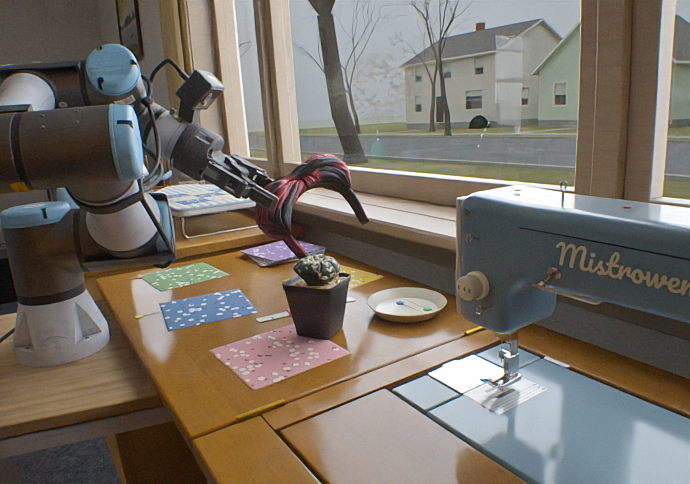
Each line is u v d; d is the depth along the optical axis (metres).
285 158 1.621
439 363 0.567
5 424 0.528
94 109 0.470
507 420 0.458
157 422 0.593
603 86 0.695
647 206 0.370
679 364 0.605
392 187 1.171
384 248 1.061
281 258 0.981
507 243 0.420
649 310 0.332
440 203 1.047
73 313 0.680
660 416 0.443
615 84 0.680
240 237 1.153
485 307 0.441
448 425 0.457
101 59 0.614
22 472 1.569
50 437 0.549
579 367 0.540
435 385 0.524
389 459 0.414
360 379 0.541
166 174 1.739
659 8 0.628
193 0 1.851
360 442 0.437
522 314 0.451
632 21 0.661
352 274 0.900
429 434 0.443
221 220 1.358
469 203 0.449
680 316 0.314
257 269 0.963
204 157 0.717
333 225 1.218
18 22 3.155
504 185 0.901
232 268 0.979
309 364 0.580
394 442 0.435
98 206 0.536
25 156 0.444
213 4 1.866
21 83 0.572
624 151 0.706
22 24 3.168
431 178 1.056
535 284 0.436
